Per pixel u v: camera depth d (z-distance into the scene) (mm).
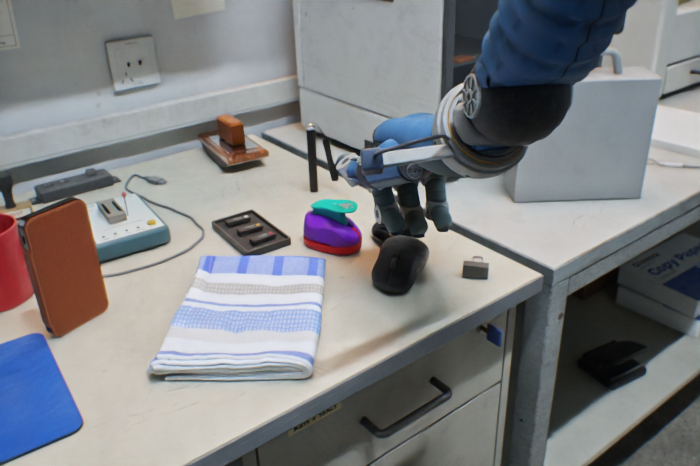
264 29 1323
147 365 700
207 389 663
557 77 459
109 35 1143
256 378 671
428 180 811
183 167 1211
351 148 1275
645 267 1695
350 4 1118
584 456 1275
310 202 1057
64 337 749
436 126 589
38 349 724
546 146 990
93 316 779
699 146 1186
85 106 1159
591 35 423
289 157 1241
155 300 813
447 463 912
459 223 976
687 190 1057
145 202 1006
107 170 1223
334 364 692
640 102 963
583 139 987
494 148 613
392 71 1083
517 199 1029
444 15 958
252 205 1054
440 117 589
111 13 1133
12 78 1073
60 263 725
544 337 902
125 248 904
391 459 823
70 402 646
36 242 695
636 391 1434
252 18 1299
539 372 929
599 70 995
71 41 1109
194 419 625
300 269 838
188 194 1100
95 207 991
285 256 861
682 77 1507
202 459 585
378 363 694
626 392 1432
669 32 1409
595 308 1719
